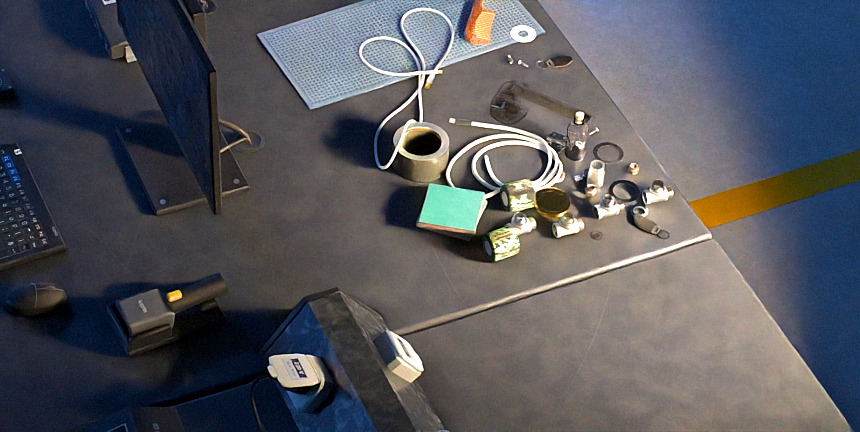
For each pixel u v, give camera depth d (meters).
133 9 3.428
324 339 3.104
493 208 3.468
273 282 3.322
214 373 3.174
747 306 3.324
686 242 3.431
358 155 3.550
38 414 3.095
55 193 3.451
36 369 3.162
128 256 3.350
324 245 3.388
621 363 3.224
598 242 3.419
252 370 3.182
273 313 3.272
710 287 3.353
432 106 3.652
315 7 3.844
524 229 3.411
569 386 3.184
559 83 3.712
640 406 3.160
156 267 3.335
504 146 3.583
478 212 3.412
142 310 3.190
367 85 3.682
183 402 3.139
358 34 3.786
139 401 3.125
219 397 3.139
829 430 3.135
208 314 3.248
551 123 3.632
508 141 3.582
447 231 3.402
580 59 3.766
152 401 3.126
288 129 3.592
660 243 3.423
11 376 3.148
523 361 3.219
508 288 3.333
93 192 3.456
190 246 3.373
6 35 3.752
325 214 3.441
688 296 3.336
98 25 3.732
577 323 3.283
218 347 3.214
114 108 3.614
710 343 3.262
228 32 3.780
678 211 3.481
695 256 3.404
